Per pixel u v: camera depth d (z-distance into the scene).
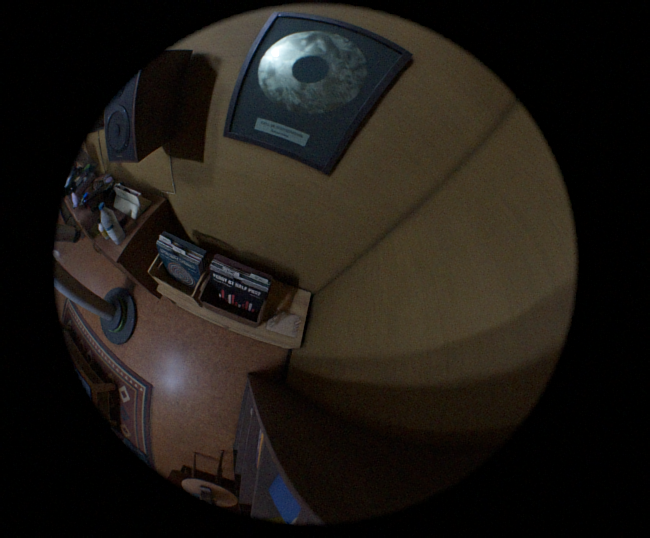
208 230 0.830
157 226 0.643
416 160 0.376
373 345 0.479
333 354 0.671
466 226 0.296
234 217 0.720
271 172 0.511
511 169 0.137
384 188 0.491
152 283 0.728
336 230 0.696
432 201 0.442
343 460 0.136
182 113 0.272
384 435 0.236
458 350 0.220
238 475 0.262
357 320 0.626
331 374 0.607
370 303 0.595
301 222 0.692
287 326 1.001
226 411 0.784
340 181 0.507
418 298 0.393
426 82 0.157
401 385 0.305
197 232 0.862
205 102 0.263
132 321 0.691
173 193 0.598
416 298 0.400
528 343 0.071
